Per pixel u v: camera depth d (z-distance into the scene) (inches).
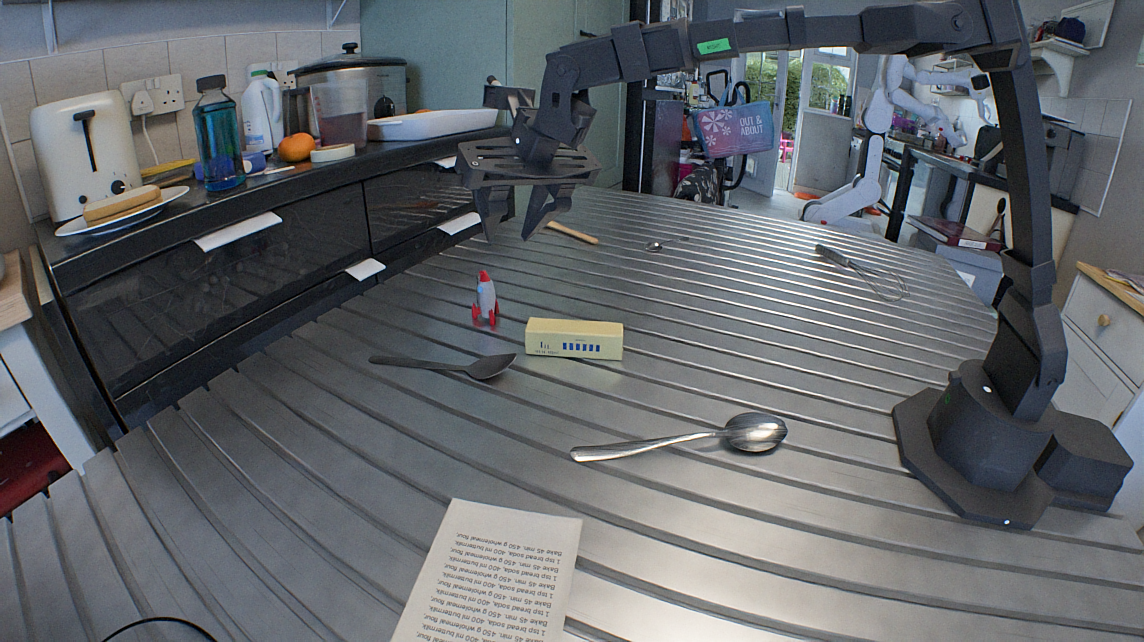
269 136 32.83
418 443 15.21
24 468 13.86
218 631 7.73
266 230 21.78
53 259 11.30
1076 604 7.02
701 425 16.80
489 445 15.35
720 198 118.17
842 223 98.50
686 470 14.40
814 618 9.17
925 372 19.04
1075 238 45.98
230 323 20.67
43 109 12.69
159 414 14.67
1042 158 8.46
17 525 7.91
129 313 14.98
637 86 70.13
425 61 43.59
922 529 11.08
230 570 9.46
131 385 15.38
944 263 34.57
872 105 77.69
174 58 26.75
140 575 8.32
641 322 23.42
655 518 12.66
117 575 8.02
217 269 19.35
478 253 31.85
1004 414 11.15
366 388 17.81
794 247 35.28
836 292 27.60
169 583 8.45
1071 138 42.86
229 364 20.94
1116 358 25.02
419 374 18.90
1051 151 46.14
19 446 15.00
